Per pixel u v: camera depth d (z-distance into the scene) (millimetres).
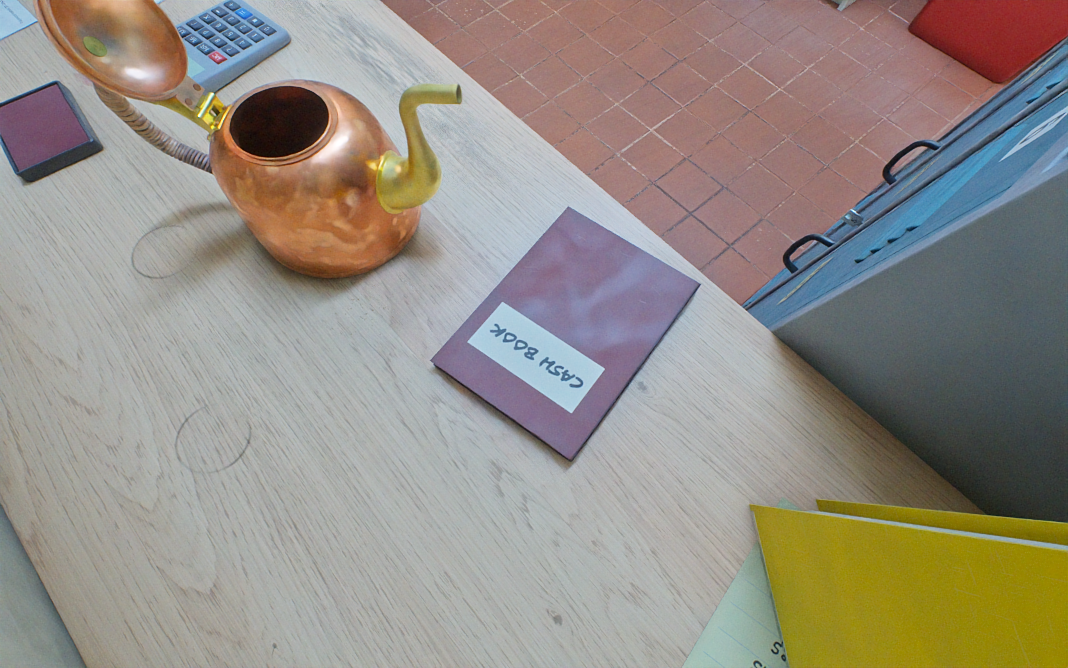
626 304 391
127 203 439
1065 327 224
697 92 1461
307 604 328
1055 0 1265
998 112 598
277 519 346
